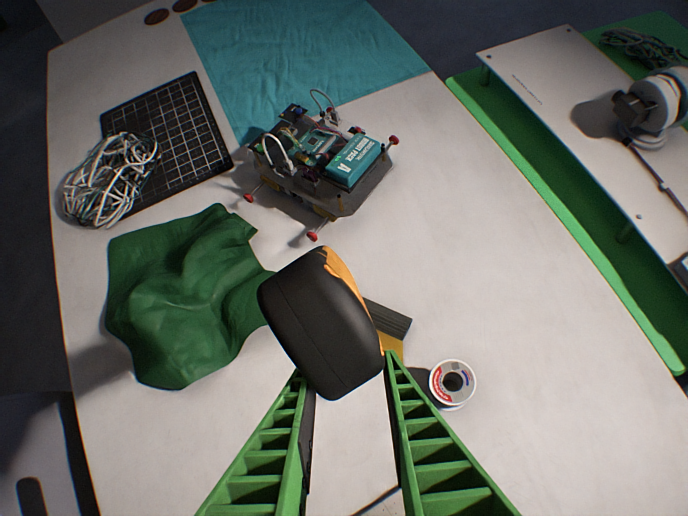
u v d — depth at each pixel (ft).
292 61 2.766
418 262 2.044
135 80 2.884
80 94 2.907
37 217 5.703
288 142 2.248
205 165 2.424
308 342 0.504
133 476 1.723
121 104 2.765
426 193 2.208
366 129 2.436
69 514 1.811
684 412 1.615
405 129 2.410
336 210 2.032
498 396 1.744
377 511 1.566
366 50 2.744
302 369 0.510
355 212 2.198
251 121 2.549
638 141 2.044
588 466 1.580
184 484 1.697
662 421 1.614
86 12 4.205
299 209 2.238
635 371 1.719
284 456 0.407
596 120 2.157
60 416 2.061
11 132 6.685
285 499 0.347
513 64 2.389
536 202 2.127
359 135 1.971
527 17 6.582
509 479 1.598
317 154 1.970
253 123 2.539
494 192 2.175
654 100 1.823
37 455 1.854
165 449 1.767
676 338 1.819
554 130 2.147
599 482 1.547
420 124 2.417
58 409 2.068
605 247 2.055
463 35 6.464
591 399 1.693
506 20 6.574
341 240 2.134
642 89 1.860
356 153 1.925
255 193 2.312
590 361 1.762
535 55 2.412
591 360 1.763
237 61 2.829
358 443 1.717
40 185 5.981
